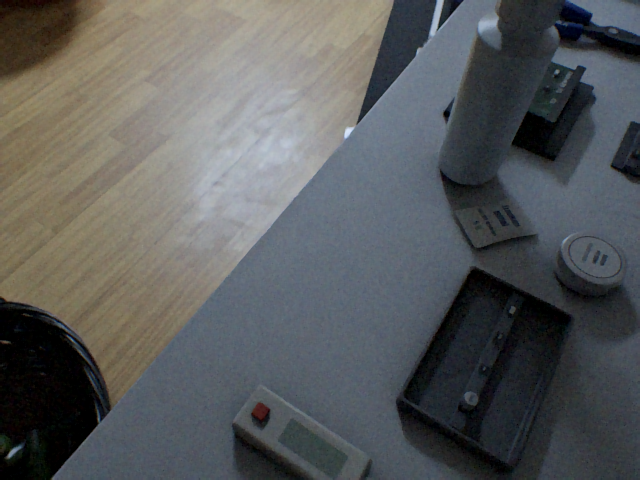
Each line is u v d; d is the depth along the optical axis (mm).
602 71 530
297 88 1661
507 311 368
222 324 365
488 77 361
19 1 1817
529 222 419
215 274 1278
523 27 336
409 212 425
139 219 1360
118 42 1745
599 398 347
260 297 378
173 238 1331
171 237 1333
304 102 1627
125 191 1408
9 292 1233
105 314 1210
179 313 1218
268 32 1809
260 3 1897
